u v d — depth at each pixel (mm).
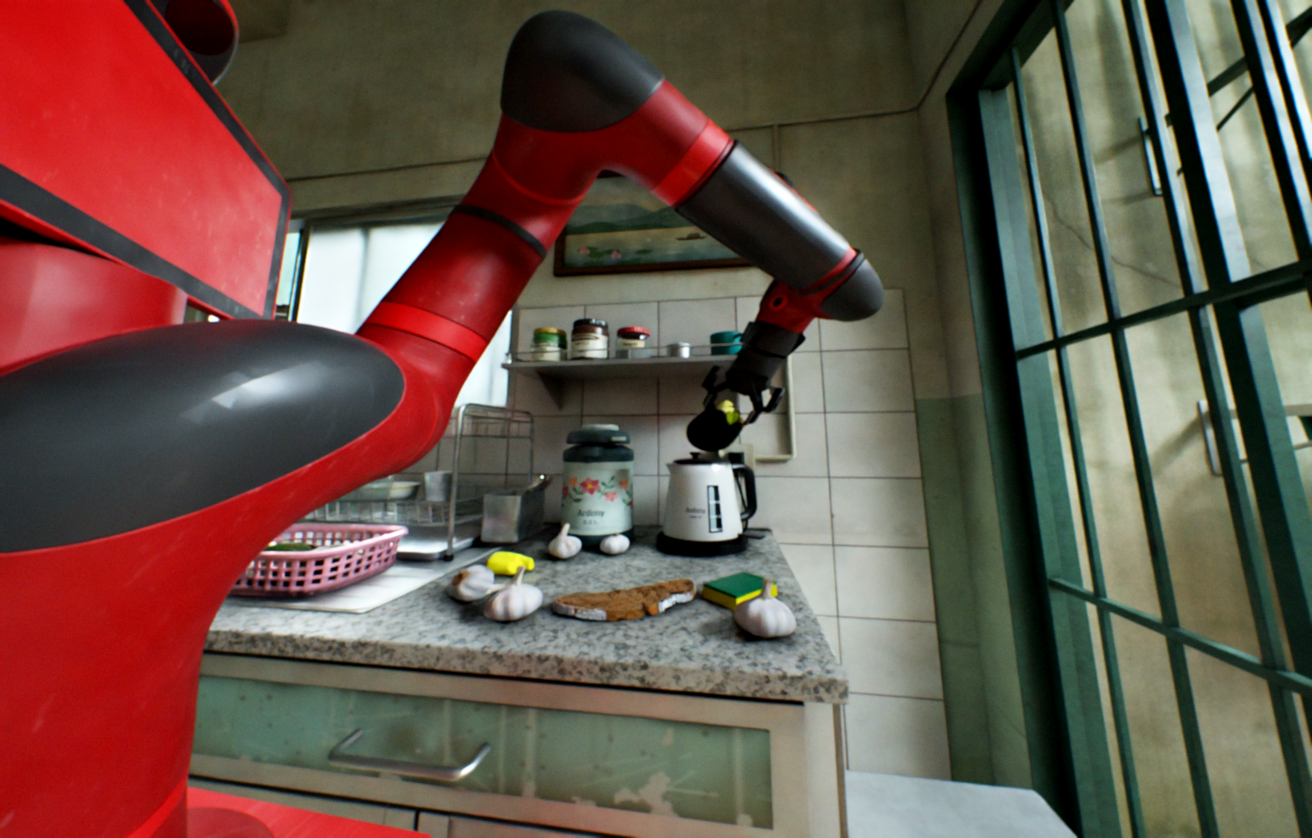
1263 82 417
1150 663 787
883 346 944
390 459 227
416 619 450
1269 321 846
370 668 413
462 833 376
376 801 397
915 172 1006
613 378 1014
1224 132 916
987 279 824
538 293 1106
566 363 847
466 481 1042
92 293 161
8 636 115
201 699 434
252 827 219
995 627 777
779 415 954
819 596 882
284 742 413
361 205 1249
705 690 350
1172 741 764
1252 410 498
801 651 379
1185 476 826
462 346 381
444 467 1057
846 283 453
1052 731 694
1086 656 703
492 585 528
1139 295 890
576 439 803
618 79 299
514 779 375
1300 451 804
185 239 212
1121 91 963
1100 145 951
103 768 141
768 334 620
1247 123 912
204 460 139
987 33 763
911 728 820
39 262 151
